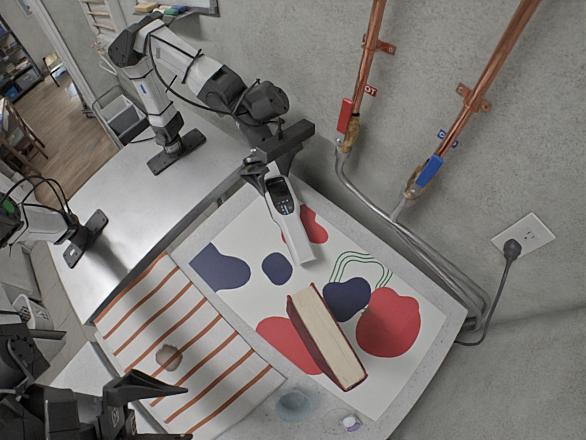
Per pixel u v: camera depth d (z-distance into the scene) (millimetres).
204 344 460
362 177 526
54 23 815
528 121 193
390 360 443
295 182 647
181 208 628
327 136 512
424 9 198
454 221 406
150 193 649
